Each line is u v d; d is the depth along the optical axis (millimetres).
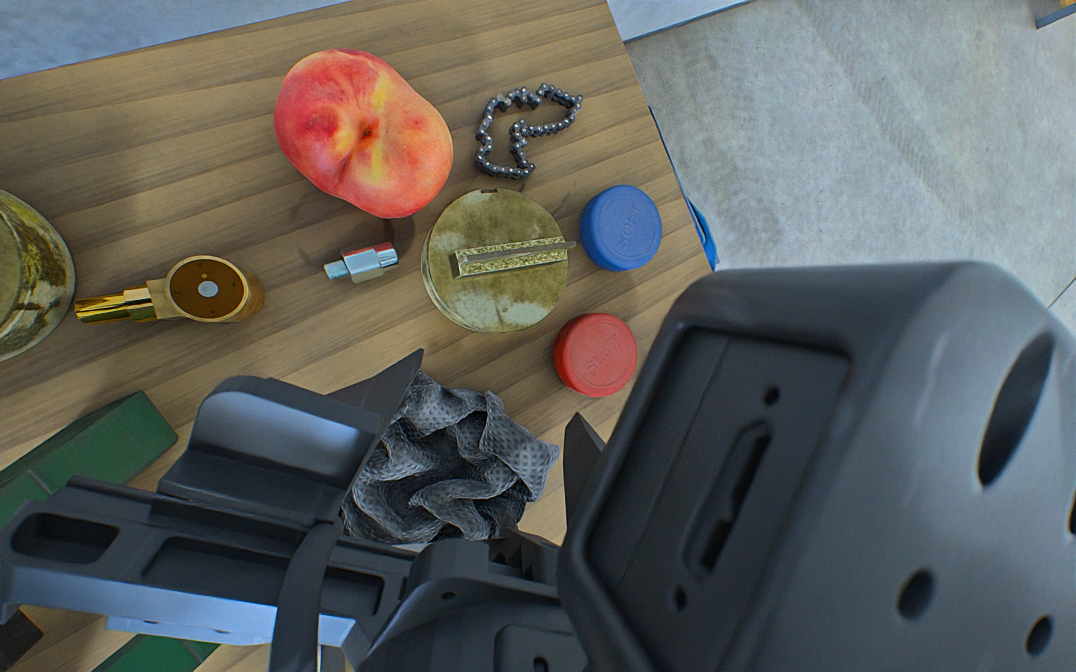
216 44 264
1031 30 1989
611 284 384
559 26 354
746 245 1326
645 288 399
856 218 1534
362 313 303
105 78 245
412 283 316
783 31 1353
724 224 1287
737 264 1314
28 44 380
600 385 343
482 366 340
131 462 230
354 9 294
